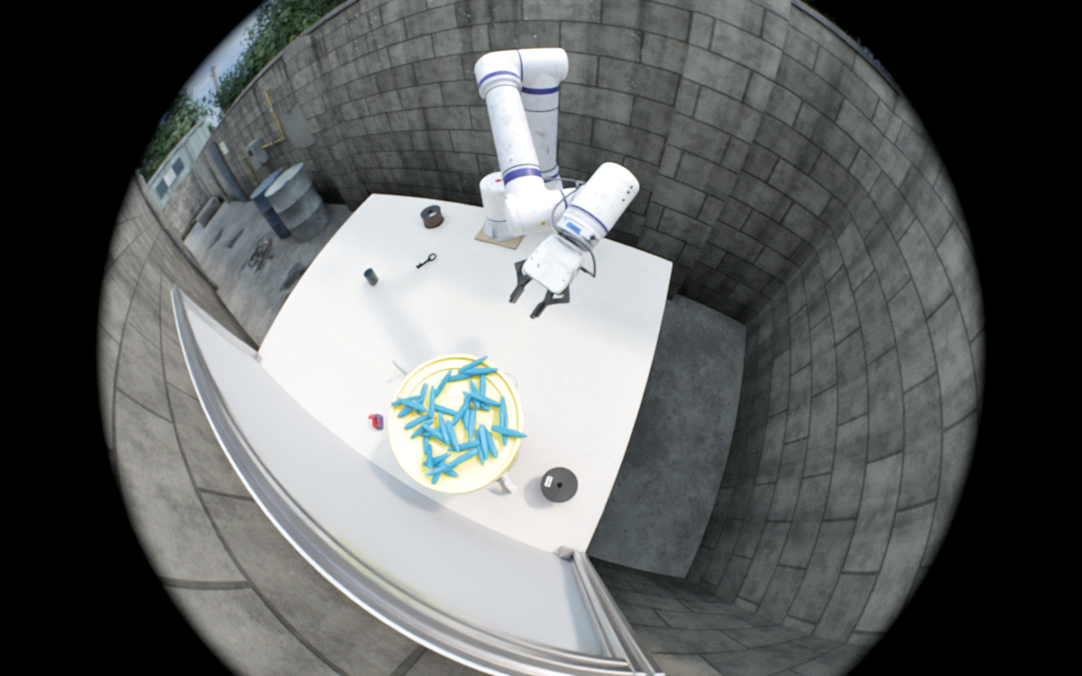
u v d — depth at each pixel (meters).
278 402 0.771
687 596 0.940
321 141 1.810
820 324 1.083
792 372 1.276
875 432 0.511
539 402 1.050
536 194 0.644
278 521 0.214
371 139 1.846
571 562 0.757
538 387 1.072
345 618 0.217
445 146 1.790
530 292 1.236
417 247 1.368
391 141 1.839
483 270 1.290
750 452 1.445
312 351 1.143
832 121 0.509
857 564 0.301
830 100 0.417
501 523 0.879
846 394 0.761
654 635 0.494
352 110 1.539
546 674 0.165
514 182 0.641
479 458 0.610
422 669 0.193
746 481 1.347
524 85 0.694
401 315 1.205
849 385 0.754
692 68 0.722
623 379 1.079
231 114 1.247
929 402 0.239
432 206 1.393
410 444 0.631
